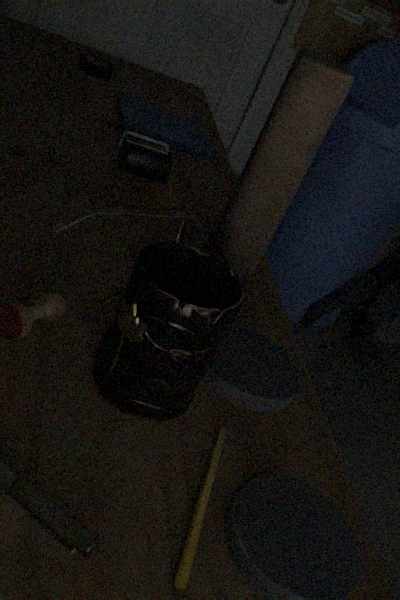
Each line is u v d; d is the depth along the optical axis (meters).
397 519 1.839
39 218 0.675
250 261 0.729
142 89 1.171
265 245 0.726
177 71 2.413
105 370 0.494
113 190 0.795
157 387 0.478
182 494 0.453
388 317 0.478
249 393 0.546
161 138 0.974
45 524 0.387
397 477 1.991
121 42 2.325
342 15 2.340
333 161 2.209
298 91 0.628
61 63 1.110
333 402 2.180
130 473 0.450
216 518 0.448
